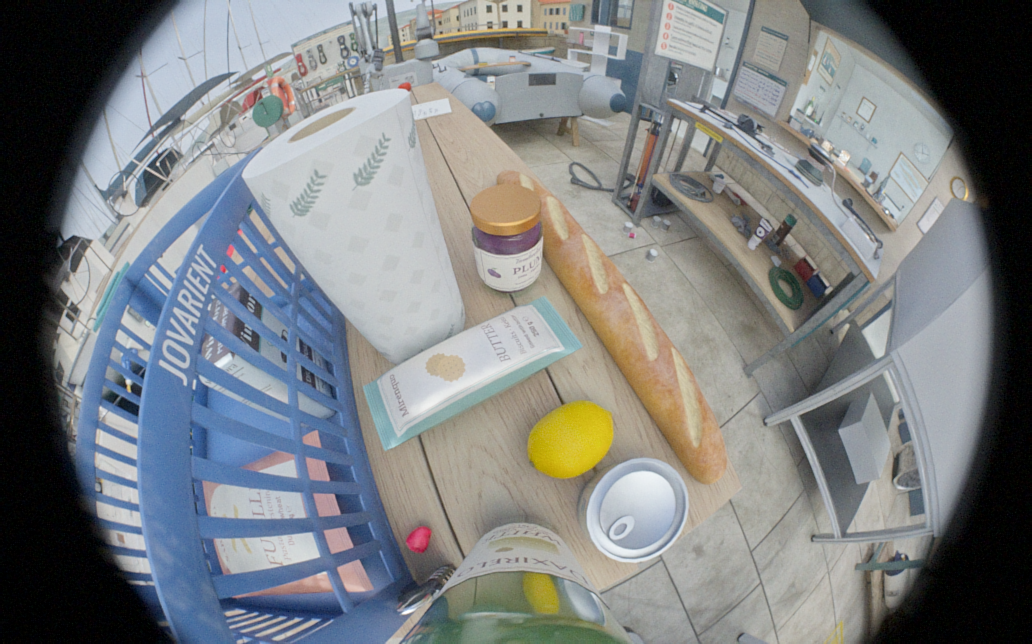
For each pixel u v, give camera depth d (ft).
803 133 4.145
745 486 2.807
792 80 3.200
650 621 1.950
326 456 0.531
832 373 2.813
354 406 0.813
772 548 2.164
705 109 2.821
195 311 0.248
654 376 0.757
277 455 0.571
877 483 1.980
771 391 3.527
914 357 0.787
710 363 3.849
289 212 0.338
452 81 5.081
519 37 11.402
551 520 0.671
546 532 0.495
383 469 0.733
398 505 0.678
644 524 0.552
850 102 3.687
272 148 0.331
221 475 0.206
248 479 0.259
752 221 3.814
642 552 0.512
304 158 0.277
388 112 0.333
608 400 0.856
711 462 0.631
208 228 0.294
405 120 0.385
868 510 1.759
